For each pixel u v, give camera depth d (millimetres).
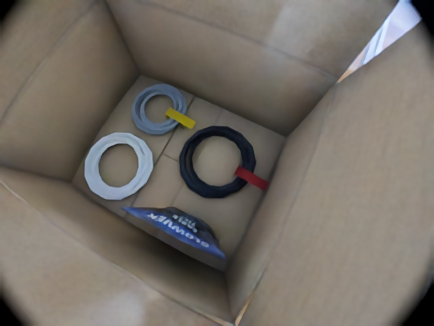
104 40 311
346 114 180
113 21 308
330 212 139
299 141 285
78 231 205
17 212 168
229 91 353
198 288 222
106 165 387
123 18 297
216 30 247
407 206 87
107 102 387
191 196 372
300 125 324
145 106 416
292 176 240
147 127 383
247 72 290
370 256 93
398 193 95
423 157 90
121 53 357
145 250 266
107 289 142
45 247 148
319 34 193
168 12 253
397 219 89
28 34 206
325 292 107
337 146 170
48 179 310
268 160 386
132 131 403
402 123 112
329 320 94
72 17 246
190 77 369
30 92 241
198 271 290
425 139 92
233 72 304
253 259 224
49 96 270
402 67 131
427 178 83
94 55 309
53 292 111
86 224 240
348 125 169
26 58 218
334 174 156
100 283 145
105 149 382
